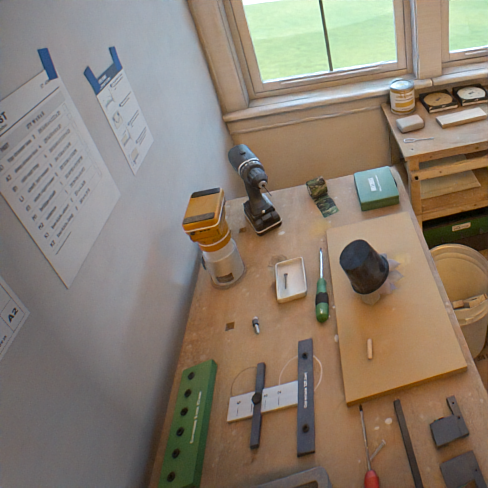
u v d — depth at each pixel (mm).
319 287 945
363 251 883
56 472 512
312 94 1771
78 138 675
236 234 1146
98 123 744
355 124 1869
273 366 817
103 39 814
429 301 902
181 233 1032
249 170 1033
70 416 552
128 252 769
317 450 689
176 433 710
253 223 1133
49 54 638
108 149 762
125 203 789
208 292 983
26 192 542
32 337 512
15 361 481
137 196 841
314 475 594
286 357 832
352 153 1939
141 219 841
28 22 605
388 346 820
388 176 1274
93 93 745
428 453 676
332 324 888
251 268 1037
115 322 690
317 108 1767
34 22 618
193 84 1342
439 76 1843
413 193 1566
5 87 539
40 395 508
